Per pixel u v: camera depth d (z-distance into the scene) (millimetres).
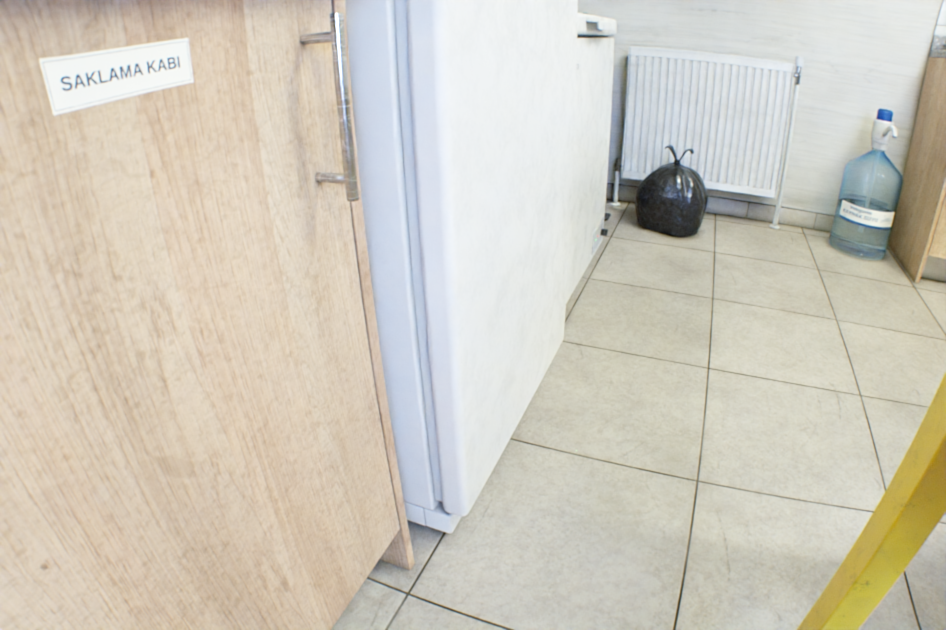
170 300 357
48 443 273
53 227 261
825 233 2266
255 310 444
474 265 702
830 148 2124
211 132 363
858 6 1804
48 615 276
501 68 671
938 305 1642
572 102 1039
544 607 789
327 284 536
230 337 421
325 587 609
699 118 2186
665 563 852
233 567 450
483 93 633
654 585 814
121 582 329
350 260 567
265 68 398
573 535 917
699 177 2155
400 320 705
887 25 1789
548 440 1141
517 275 884
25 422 257
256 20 375
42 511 270
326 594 613
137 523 344
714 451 1090
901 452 1029
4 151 226
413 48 530
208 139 362
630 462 1075
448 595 812
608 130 1803
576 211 1515
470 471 829
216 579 429
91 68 260
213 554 424
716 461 1063
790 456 1058
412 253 659
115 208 300
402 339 719
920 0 1697
